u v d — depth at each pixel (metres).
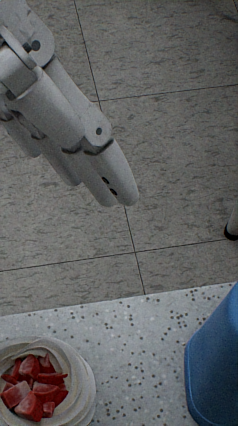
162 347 0.568
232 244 1.617
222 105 1.745
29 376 0.511
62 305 1.565
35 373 0.509
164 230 1.628
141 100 1.748
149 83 1.766
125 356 0.566
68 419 0.502
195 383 0.536
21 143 0.436
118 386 0.557
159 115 1.734
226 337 0.480
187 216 1.640
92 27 1.825
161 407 0.552
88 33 1.818
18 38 0.346
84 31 1.820
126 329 0.573
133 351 0.567
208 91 1.759
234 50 1.803
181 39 1.814
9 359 0.521
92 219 1.637
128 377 0.560
